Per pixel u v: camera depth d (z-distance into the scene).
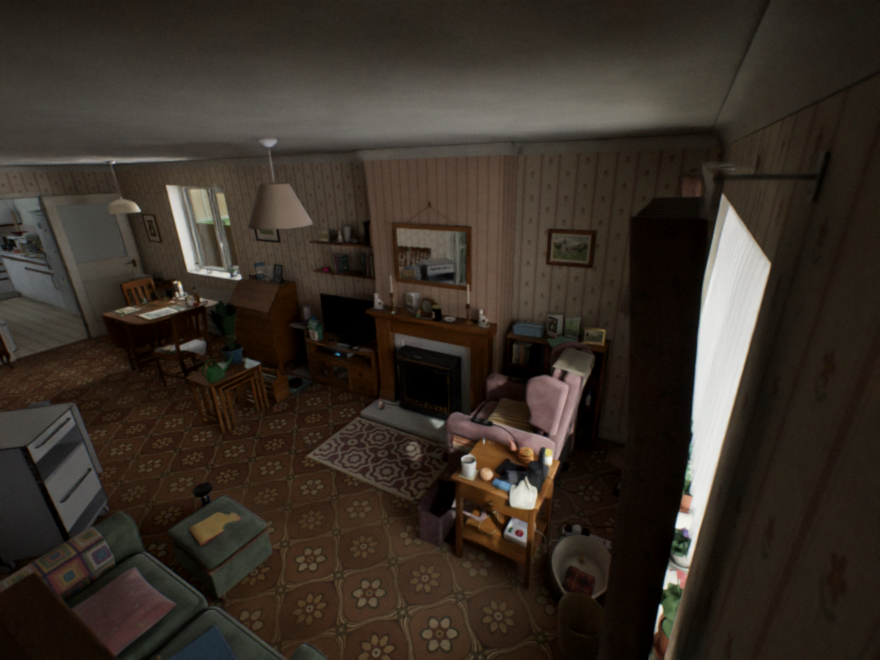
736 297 1.108
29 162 4.267
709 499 0.755
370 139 2.258
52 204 5.524
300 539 2.724
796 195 0.538
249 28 0.450
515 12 0.425
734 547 0.518
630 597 0.651
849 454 0.272
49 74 0.627
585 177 3.023
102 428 3.980
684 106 1.222
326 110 1.095
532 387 2.525
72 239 5.769
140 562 2.086
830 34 0.418
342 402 4.307
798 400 0.387
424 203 3.409
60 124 1.232
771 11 0.426
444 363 3.631
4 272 8.172
